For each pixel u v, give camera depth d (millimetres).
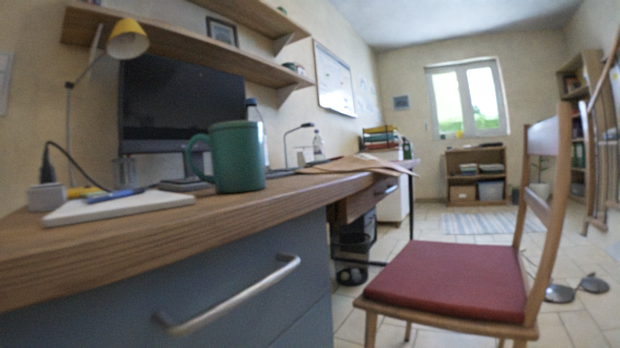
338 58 2248
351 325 962
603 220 919
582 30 1453
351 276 1318
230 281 217
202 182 437
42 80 426
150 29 576
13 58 325
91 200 197
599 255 812
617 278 549
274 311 267
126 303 130
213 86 855
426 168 3398
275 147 1402
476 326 320
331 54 2114
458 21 2419
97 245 106
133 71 584
